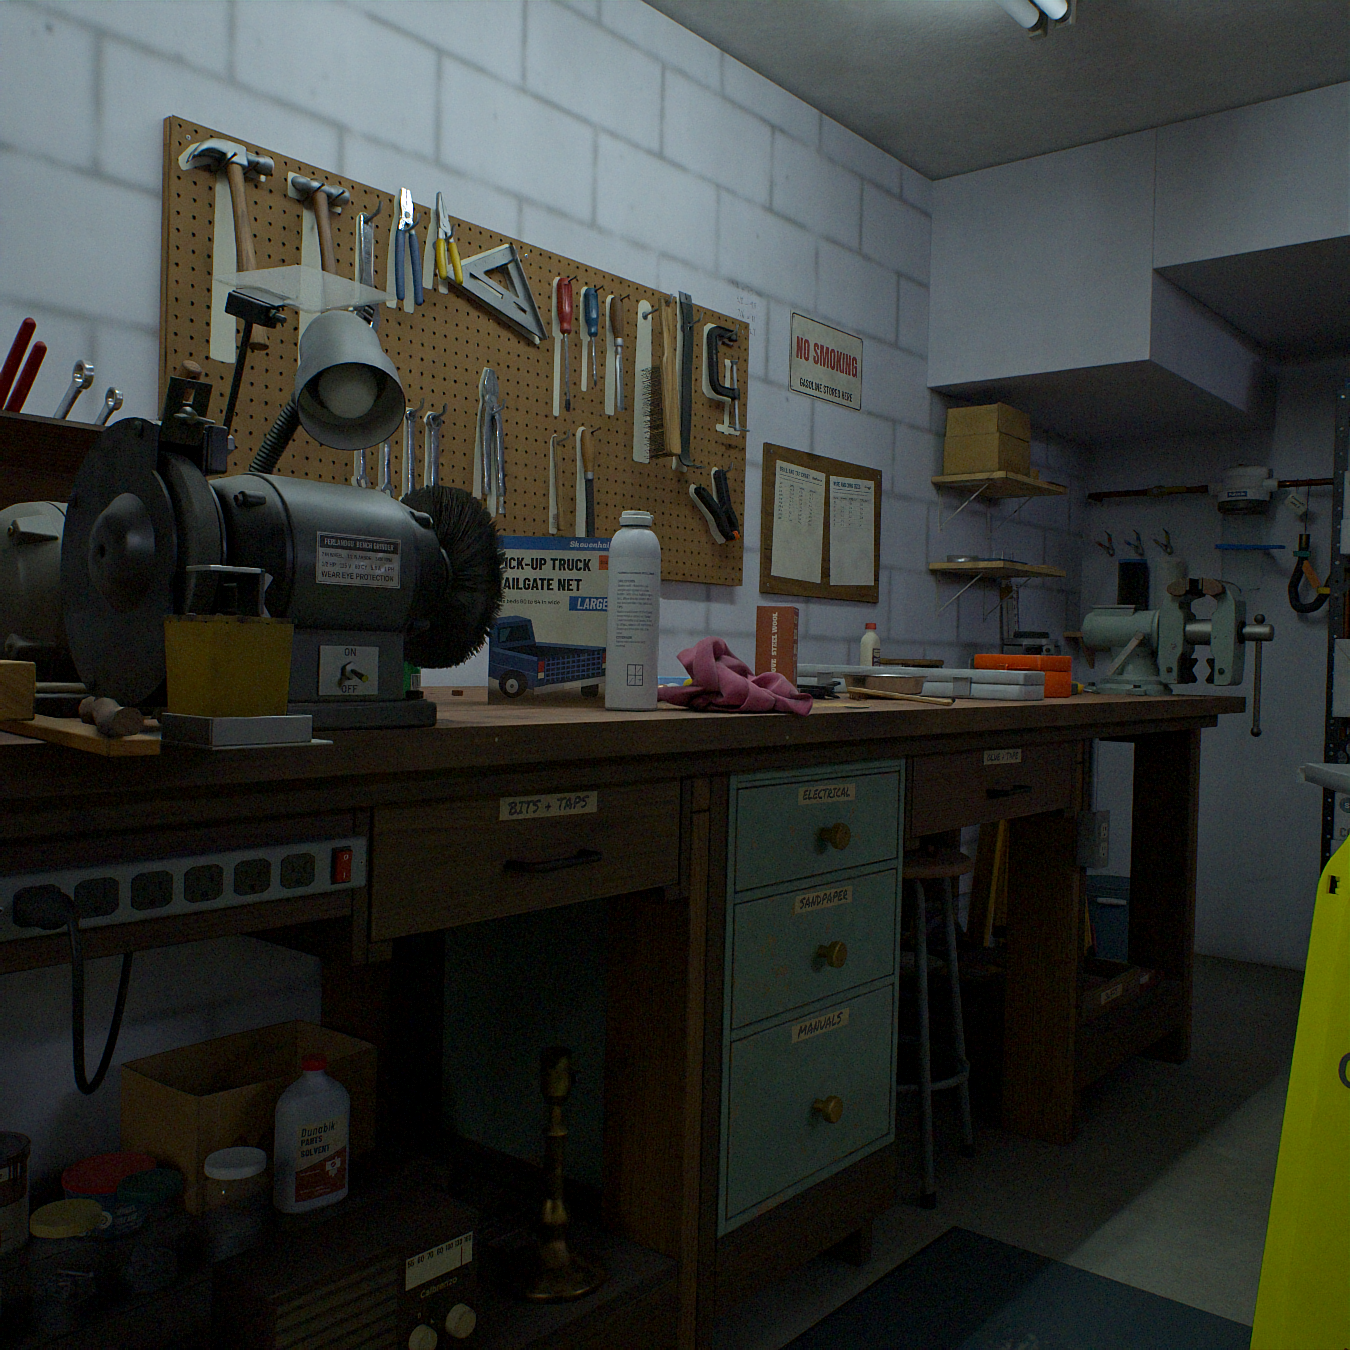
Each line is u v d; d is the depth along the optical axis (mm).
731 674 1573
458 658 1206
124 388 1839
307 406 1192
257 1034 1990
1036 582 4259
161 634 956
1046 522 4306
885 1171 2000
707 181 2853
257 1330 1199
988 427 3579
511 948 1923
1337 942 1077
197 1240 1625
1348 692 3486
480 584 1183
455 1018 2004
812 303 3188
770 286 3049
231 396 1010
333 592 1057
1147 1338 1817
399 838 1245
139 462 979
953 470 3642
